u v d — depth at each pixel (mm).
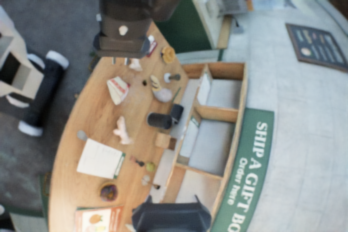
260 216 469
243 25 1002
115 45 189
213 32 918
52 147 736
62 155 327
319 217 292
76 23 676
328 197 307
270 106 654
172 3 99
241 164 597
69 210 329
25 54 149
